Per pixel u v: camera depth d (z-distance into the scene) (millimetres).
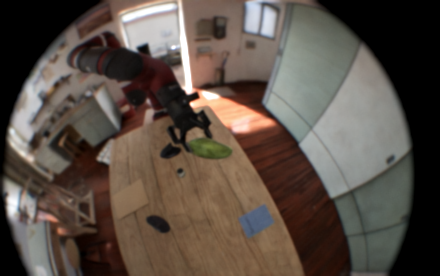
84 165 1536
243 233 476
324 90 766
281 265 398
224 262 426
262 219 496
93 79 1064
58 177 1450
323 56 465
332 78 565
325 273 774
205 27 1012
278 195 1293
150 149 665
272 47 1607
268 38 1352
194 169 605
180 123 333
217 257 437
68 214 1137
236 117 1829
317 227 1085
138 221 498
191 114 347
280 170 1427
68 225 656
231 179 580
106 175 1436
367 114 361
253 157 1506
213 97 2083
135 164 625
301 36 478
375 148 388
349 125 651
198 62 1786
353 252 699
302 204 1229
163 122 759
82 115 1081
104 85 1270
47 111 682
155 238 468
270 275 383
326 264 835
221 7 650
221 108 1933
